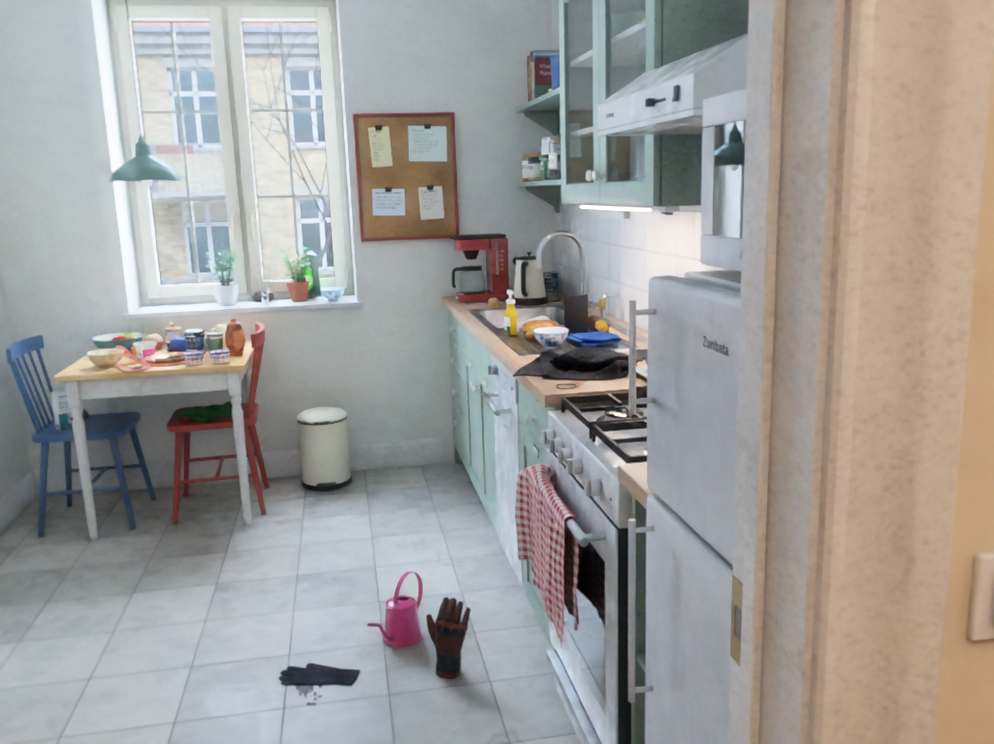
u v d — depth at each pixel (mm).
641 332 3218
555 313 3963
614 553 1761
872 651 748
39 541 3756
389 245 4397
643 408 2289
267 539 3702
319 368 4457
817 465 716
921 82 649
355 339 4461
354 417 4542
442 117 4306
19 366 3797
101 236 4140
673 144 2228
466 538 3648
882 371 695
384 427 4583
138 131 4304
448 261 4469
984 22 639
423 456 4636
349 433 4555
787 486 759
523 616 2968
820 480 719
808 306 705
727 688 1208
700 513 1261
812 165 685
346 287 4644
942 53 641
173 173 3743
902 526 721
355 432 4559
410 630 2794
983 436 740
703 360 1214
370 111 4250
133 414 4068
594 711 2003
